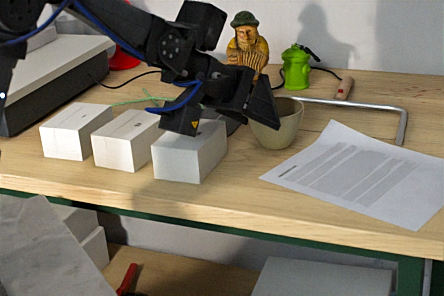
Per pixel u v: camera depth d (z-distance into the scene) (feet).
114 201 3.587
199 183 3.565
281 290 5.029
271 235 3.426
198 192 3.492
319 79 4.881
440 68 4.787
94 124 4.006
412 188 3.362
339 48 5.028
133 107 4.645
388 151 3.750
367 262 5.712
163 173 3.629
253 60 4.395
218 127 3.737
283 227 3.222
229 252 6.266
